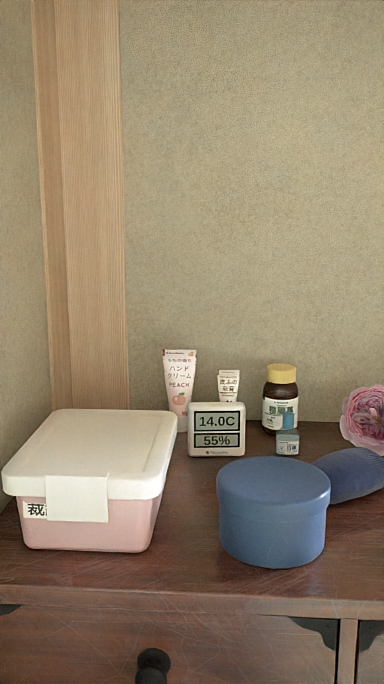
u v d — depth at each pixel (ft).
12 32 2.414
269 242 3.087
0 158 2.311
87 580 1.875
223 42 2.894
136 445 2.175
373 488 2.346
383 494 2.430
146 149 3.027
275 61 2.897
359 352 3.182
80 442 2.202
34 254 2.720
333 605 1.795
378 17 2.824
